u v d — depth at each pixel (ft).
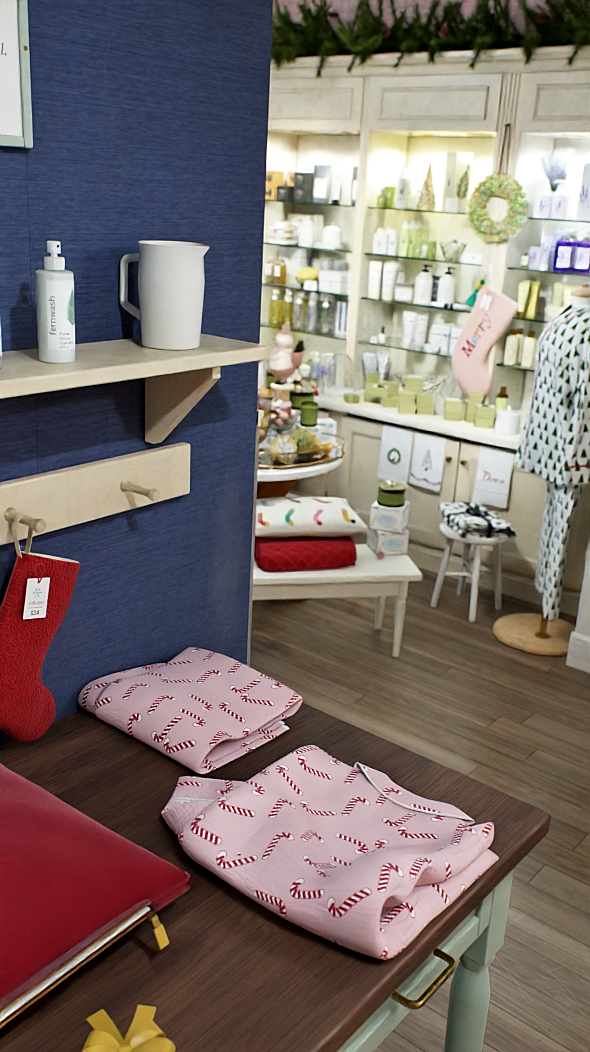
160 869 3.866
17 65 4.270
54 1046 3.392
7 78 4.248
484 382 15.138
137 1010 3.547
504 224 14.297
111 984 3.657
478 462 14.829
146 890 3.779
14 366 4.239
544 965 7.837
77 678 5.475
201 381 5.037
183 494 5.654
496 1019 7.304
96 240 4.859
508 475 14.497
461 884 4.201
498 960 7.858
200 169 5.277
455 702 11.761
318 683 12.025
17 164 4.426
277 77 16.412
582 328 11.942
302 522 12.240
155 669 5.771
